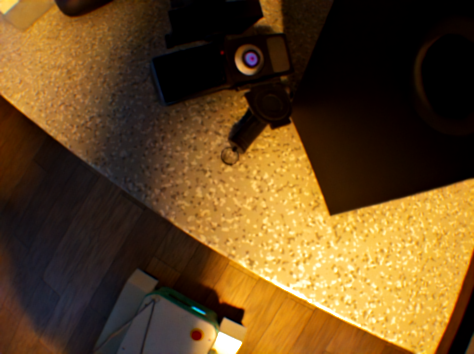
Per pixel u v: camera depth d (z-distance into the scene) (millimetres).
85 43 195
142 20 202
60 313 932
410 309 149
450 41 68
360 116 99
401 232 163
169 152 171
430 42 53
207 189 166
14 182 1068
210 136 175
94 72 186
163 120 177
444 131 58
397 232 163
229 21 138
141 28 199
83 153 169
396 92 73
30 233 1012
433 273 156
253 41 148
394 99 76
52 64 189
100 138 172
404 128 75
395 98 75
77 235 1025
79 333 916
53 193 1065
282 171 171
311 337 958
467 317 946
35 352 870
